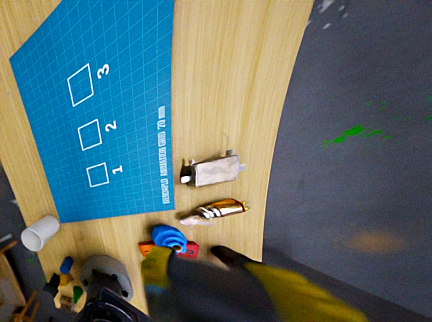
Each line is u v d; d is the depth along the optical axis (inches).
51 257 18.11
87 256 15.72
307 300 2.70
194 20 7.76
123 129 9.83
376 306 22.02
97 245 14.66
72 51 9.51
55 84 10.50
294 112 26.51
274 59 7.39
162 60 8.17
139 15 8.02
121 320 6.86
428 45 22.76
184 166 9.68
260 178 8.73
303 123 26.62
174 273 1.98
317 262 32.15
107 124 10.08
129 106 9.29
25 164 14.53
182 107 8.79
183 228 11.04
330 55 24.30
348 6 23.13
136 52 8.43
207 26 7.68
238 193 9.25
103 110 9.89
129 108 9.33
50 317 79.80
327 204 28.93
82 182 12.33
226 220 9.94
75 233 15.22
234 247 10.34
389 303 23.04
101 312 7.12
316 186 28.53
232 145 8.63
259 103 7.87
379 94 24.33
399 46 23.12
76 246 15.82
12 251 72.42
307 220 30.36
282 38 7.20
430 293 29.68
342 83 24.70
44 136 12.19
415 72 23.39
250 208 8.63
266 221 32.18
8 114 13.28
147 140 9.54
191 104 8.62
